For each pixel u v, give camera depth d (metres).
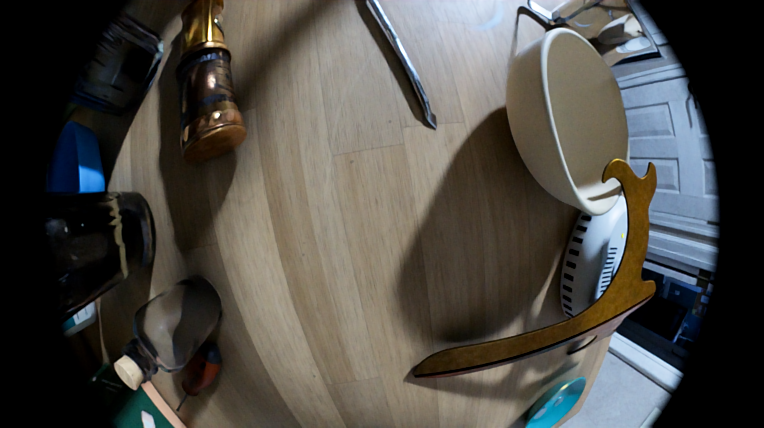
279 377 0.160
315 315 0.157
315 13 0.129
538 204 0.169
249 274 0.148
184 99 0.093
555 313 0.188
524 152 0.123
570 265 0.166
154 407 0.124
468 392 0.186
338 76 0.140
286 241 0.149
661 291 1.956
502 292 0.174
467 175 0.158
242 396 0.159
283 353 0.158
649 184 0.102
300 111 0.140
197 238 0.140
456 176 0.157
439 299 0.167
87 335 0.121
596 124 0.137
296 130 0.141
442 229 0.161
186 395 0.138
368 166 0.150
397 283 0.161
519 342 0.145
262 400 0.162
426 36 0.142
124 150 0.118
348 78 0.141
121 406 0.079
